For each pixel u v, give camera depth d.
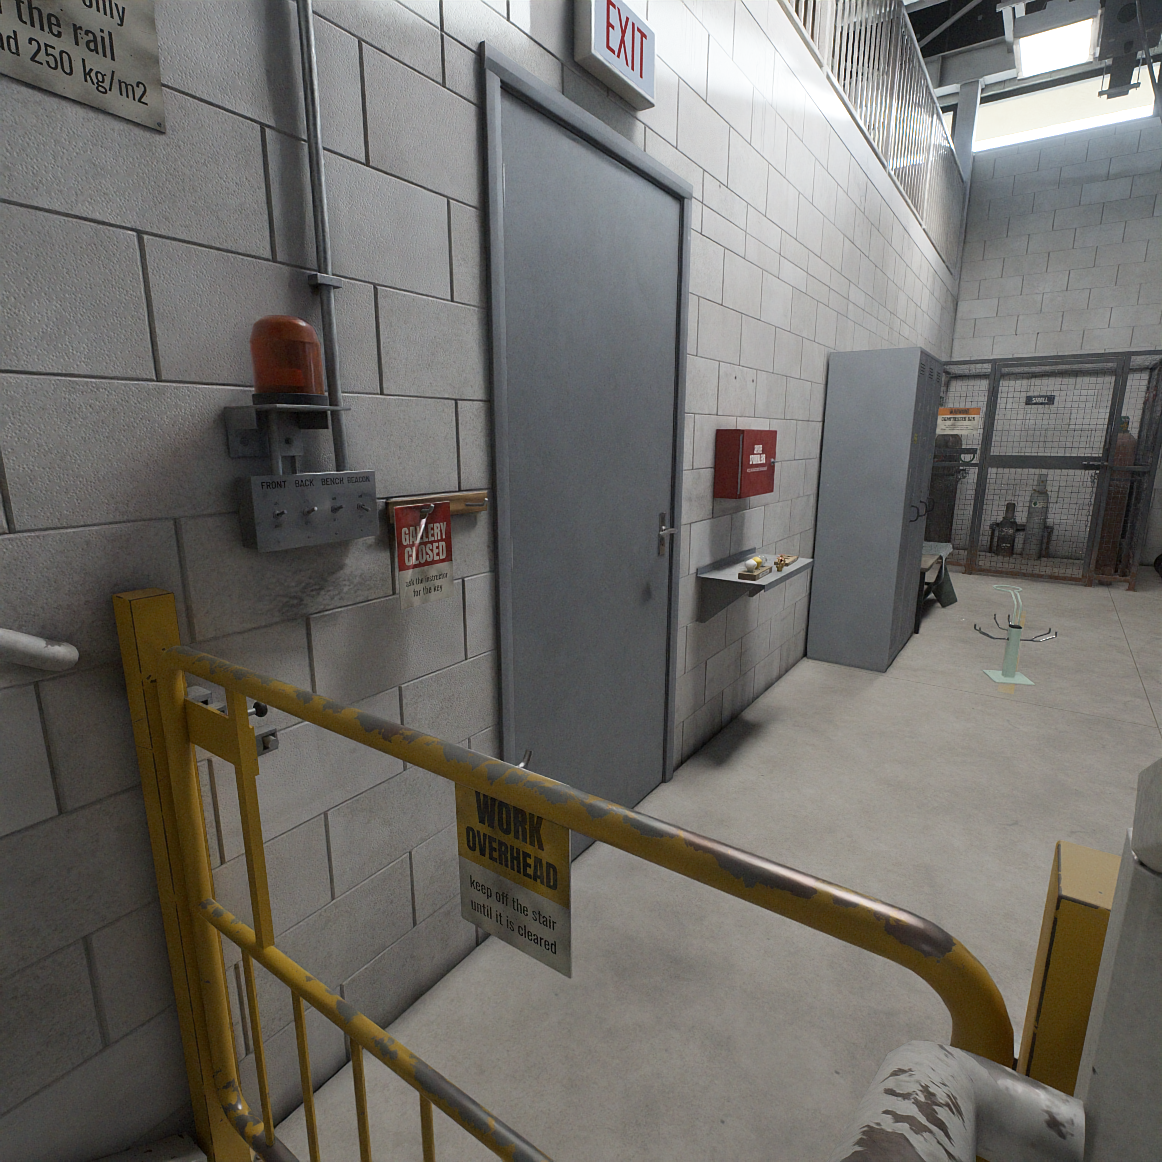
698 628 2.723
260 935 0.938
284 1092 1.325
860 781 2.640
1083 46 4.675
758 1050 1.485
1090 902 0.329
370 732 0.679
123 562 0.973
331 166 1.162
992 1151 0.278
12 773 0.896
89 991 1.008
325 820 1.329
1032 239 7.086
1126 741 2.990
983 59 6.954
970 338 7.557
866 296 4.259
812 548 3.961
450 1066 1.446
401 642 1.429
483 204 1.465
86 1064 1.018
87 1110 1.027
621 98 1.834
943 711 3.312
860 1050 1.485
